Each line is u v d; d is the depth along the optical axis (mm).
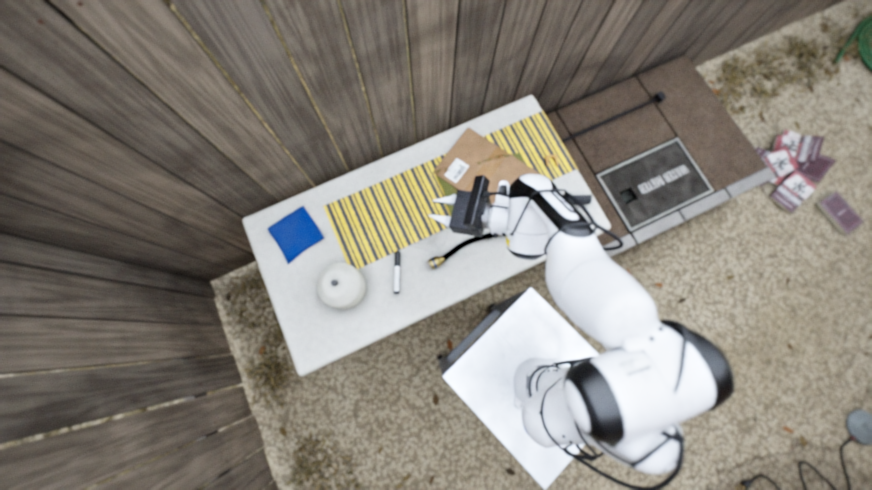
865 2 2348
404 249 1266
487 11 1059
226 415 1593
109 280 1310
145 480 1090
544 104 1790
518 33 1210
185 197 1218
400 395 1855
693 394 489
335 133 1265
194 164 1099
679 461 526
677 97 1894
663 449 534
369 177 1325
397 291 1218
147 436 1167
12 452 816
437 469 1780
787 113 2202
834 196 2061
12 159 831
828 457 1787
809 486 1759
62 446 918
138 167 1011
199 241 1524
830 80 2245
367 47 985
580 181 1319
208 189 1236
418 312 1218
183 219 1326
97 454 992
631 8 1363
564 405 740
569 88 1739
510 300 1419
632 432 496
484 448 1800
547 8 1163
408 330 1926
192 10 716
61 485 879
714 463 1783
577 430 681
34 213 1001
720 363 500
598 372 509
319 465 1770
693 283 1977
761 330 1921
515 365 1169
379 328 1207
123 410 1124
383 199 1304
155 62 772
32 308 996
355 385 1867
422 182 1318
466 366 1168
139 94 822
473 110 1534
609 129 1855
